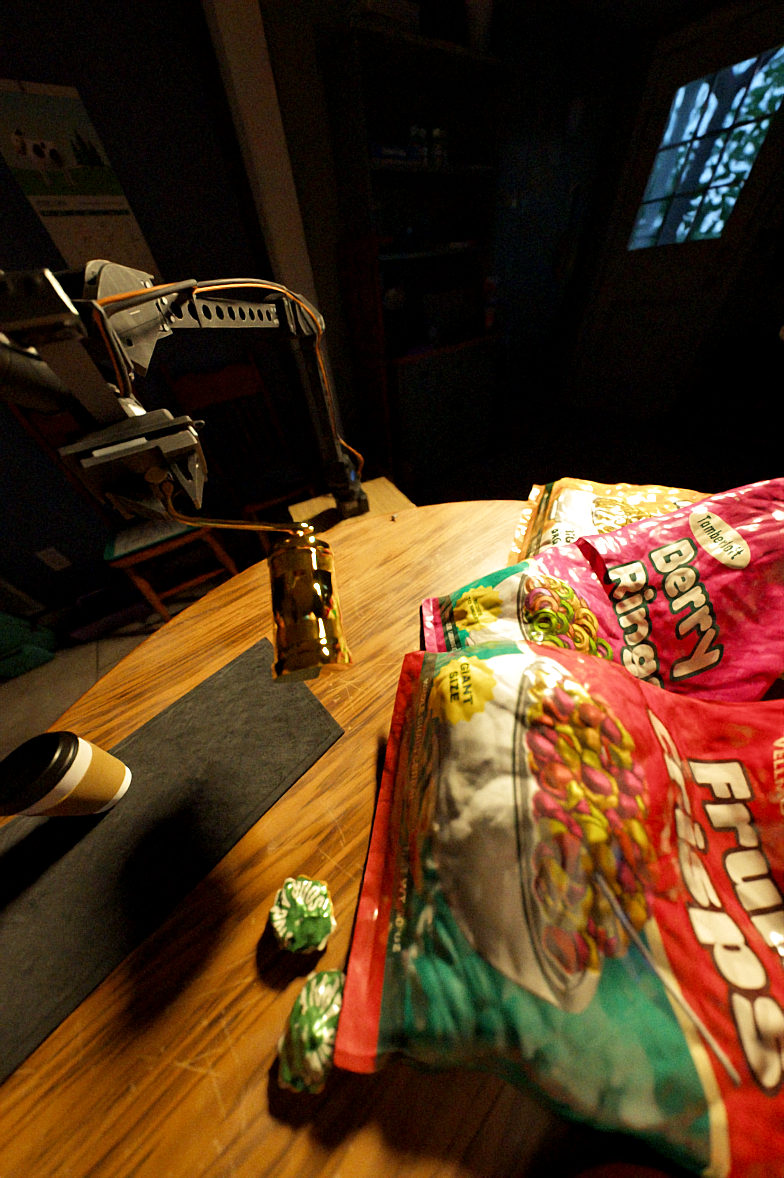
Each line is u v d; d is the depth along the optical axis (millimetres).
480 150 1562
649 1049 168
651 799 207
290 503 2055
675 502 473
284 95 1163
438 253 1573
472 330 1828
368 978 218
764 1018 180
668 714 289
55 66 884
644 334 2471
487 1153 181
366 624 476
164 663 462
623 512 461
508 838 203
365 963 224
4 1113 207
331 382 1537
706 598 329
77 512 1415
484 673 252
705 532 353
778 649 294
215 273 1292
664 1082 164
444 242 1776
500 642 293
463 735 238
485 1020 186
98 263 266
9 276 171
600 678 245
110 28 903
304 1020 207
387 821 289
